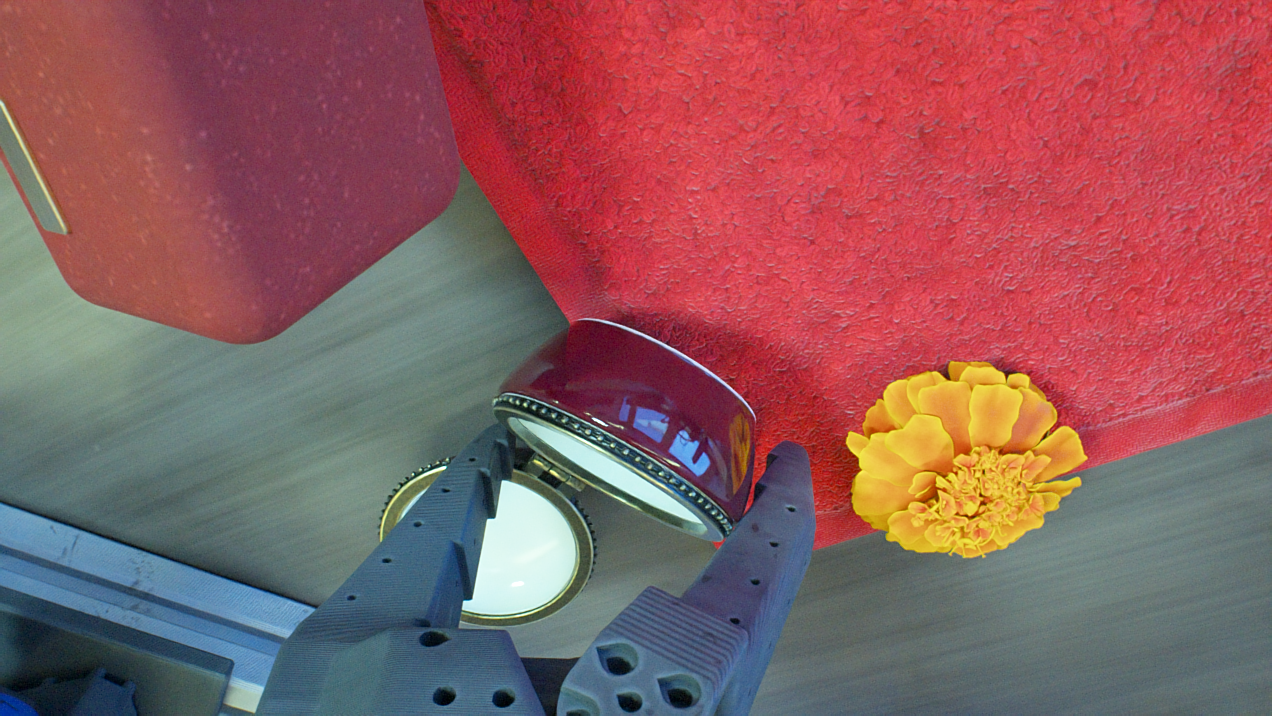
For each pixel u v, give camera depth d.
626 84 0.168
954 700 0.274
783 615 0.168
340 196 0.123
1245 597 0.241
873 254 0.185
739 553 0.167
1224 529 0.228
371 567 0.165
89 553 0.248
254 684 0.241
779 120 0.170
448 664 0.132
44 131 0.108
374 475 0.234
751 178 0.177
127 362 0.218
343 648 0.144
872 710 0.279
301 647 0.145
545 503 0.227
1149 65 0.160
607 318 0.197
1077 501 0.225
